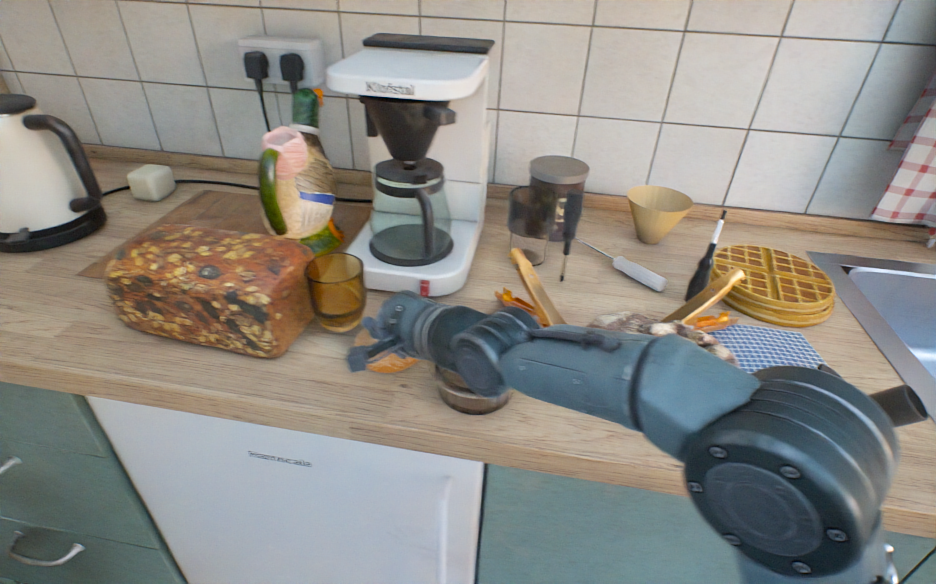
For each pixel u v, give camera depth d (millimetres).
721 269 794
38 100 1142
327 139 1072
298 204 790
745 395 291
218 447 696
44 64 1091
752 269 801
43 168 820
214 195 1043
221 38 994
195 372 627
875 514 253
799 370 301
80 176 823
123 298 643
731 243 942
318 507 737
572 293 792
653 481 542
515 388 410
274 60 944
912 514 503
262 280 599
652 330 550
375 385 618
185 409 618
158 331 666
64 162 857
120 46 1038
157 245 642
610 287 810
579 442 556
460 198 863
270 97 1043
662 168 984
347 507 723
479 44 745
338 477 686
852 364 675
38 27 1047
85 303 735
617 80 912
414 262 766
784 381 297
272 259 619
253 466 707
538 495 631
